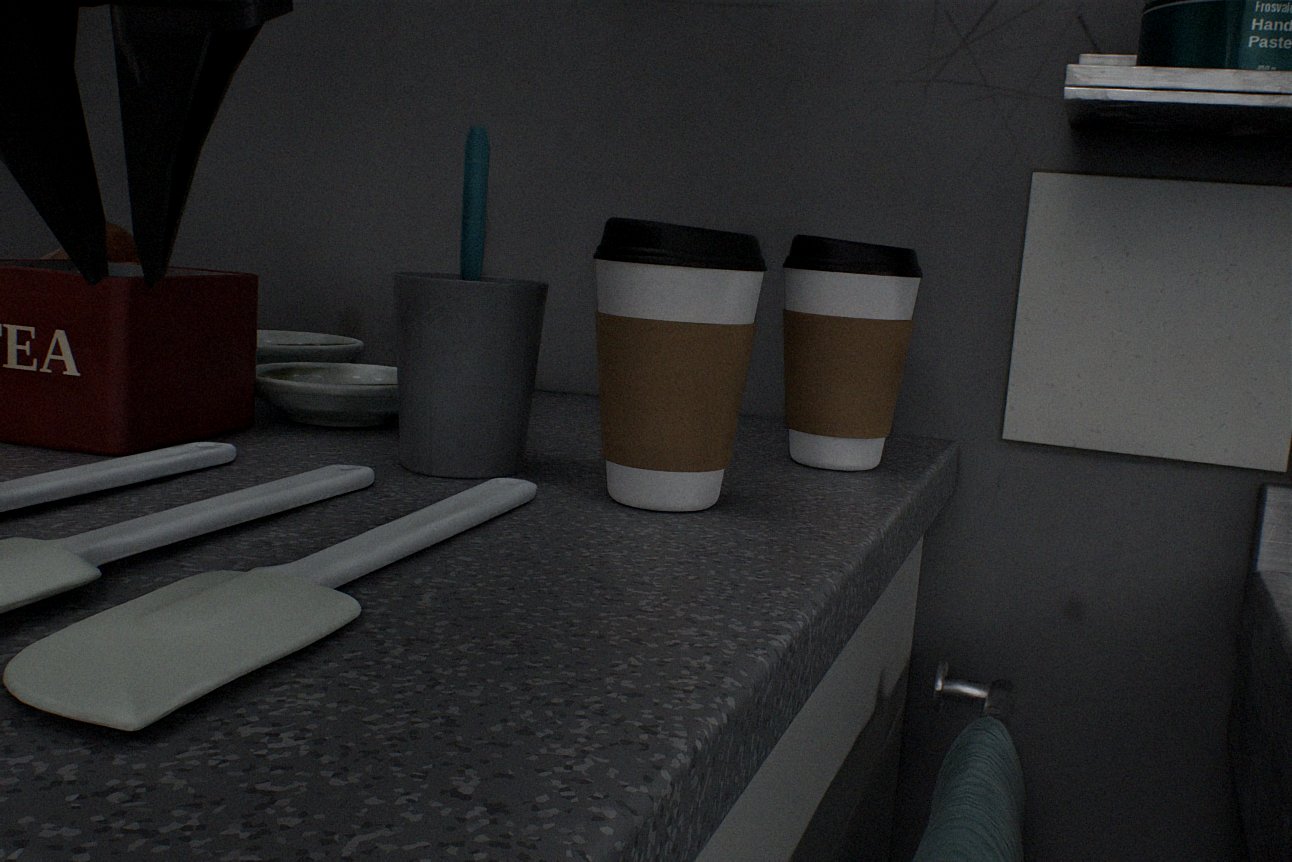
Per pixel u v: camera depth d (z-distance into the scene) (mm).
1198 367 687
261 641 288
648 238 461
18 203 941
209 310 551
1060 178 698
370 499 468
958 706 758
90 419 505
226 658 275
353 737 255
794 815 464
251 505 412
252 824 216
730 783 298
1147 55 602
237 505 406
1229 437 686
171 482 471
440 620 334
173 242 353
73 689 252
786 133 751
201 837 211
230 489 467
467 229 521
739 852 385
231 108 873
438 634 322
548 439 630
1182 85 560
